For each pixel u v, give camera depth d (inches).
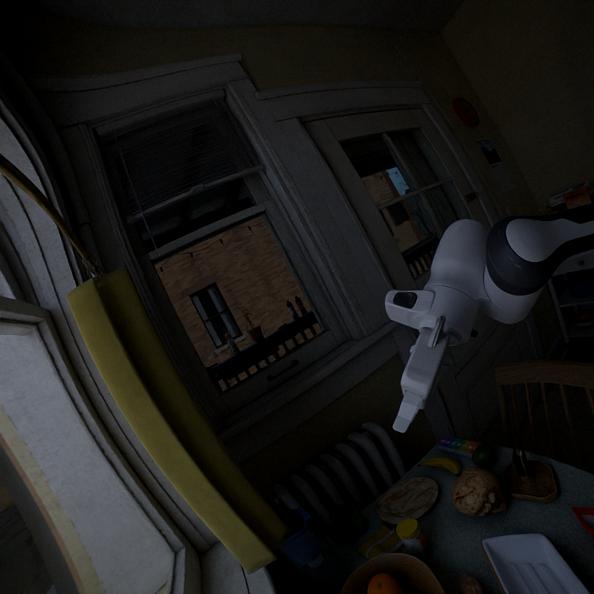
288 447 41.91
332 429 44.73
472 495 22.80
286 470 41.21
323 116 52.89
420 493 30.96
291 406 42.30
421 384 12.78
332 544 29.37
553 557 18.44
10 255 23.21
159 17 41.77
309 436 43.29
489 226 67.10
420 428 50.75
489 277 14.99
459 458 33.18
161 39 43.04
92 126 37.00
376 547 25.41
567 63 64.02
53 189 25.90
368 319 48.67
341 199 50.15
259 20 50.53
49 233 24.84
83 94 36.32
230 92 46.62
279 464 41.00
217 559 23.95
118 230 36.75
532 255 11.89
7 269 22.33
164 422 19.51
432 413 51.19
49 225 24.91
